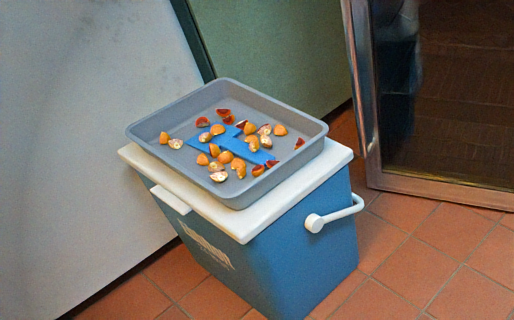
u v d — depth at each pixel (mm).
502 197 1088
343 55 1313
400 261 1049
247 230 691
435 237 1091
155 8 828
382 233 1110
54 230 866
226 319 974
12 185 790
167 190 781
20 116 757
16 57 728
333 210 852
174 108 860
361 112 958
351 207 876
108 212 927
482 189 1088
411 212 1152
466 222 1118
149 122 834
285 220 752
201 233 843
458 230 1102
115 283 1058
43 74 754
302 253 837
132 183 938
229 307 994
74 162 837
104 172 885
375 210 1165
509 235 1082
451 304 964
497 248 1057
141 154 832
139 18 816
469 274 1013
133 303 1017
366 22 866
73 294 952
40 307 917
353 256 1003
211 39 975
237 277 889
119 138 877
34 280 884
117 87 835
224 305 998
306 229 812
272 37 1094
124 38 811
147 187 889
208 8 941
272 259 774
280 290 838
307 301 934
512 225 1102
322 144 791
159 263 1090
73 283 941
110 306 1016
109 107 840
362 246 1086
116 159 891
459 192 1117
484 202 1117
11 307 882
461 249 1062
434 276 1015
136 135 822
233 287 981
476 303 962
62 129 802
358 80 904
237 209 713
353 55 861
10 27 714
